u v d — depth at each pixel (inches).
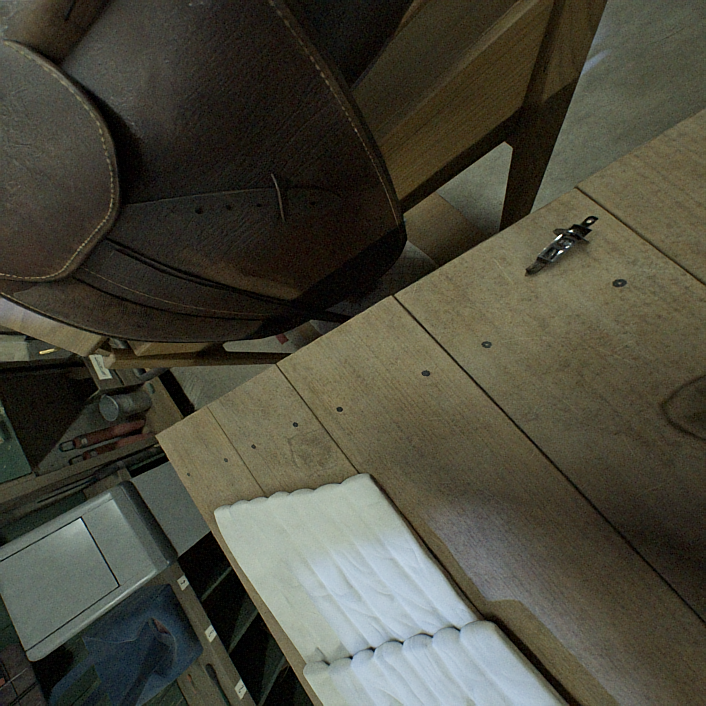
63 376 53.81
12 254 7.33
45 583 24.59
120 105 5.42
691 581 6.29
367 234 11.25
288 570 11.16
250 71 5.09
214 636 37.32
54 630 23.20
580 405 6.84
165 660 35.26
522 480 7.56
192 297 9.81
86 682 35.62
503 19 7.52
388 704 9.04
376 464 9.40
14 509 41.68
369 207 9.60
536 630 7.78
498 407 7.68
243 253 9.09
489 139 12.01
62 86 5.03
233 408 12.09
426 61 8.41
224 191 6.98
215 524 13.39
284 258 10.18
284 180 7.14
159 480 33.45
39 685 31.30
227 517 12.35
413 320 8.40
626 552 6.75
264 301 12.26
